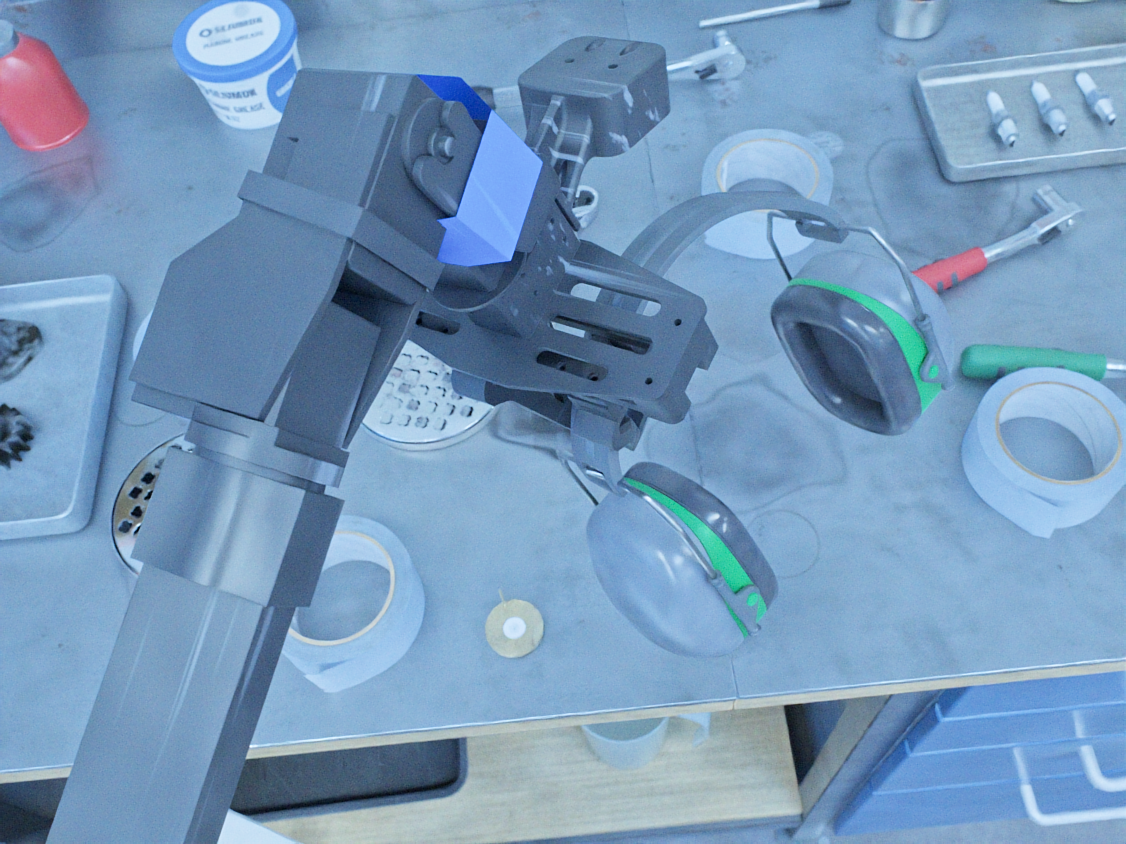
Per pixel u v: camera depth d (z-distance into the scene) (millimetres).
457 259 335
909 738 938
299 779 1394
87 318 897
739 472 773
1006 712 843
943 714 830
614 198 922
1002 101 938
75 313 901
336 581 755
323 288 275
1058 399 750
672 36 1025
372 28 1069
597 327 392
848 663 693
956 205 886
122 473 818
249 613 280
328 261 276
